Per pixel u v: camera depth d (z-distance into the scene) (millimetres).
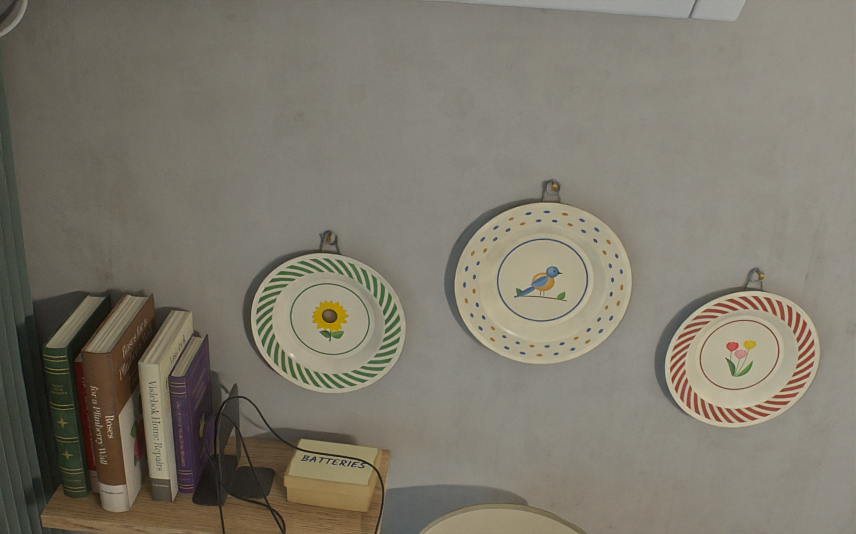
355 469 1210
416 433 1318
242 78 1120
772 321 1208
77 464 1165
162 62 1116
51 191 1193
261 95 1127
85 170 1179
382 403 1300
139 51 1112
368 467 1216
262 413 1318
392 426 1315
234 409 1231
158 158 1167
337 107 1129
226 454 1294
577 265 1193
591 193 1158
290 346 1256
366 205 1180
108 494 1157
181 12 1090
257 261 1219
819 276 1189
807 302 1205
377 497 1230
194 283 1238
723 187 1146
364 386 1265
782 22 1060
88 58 1118
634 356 1250
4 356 1152
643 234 1177
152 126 1150
